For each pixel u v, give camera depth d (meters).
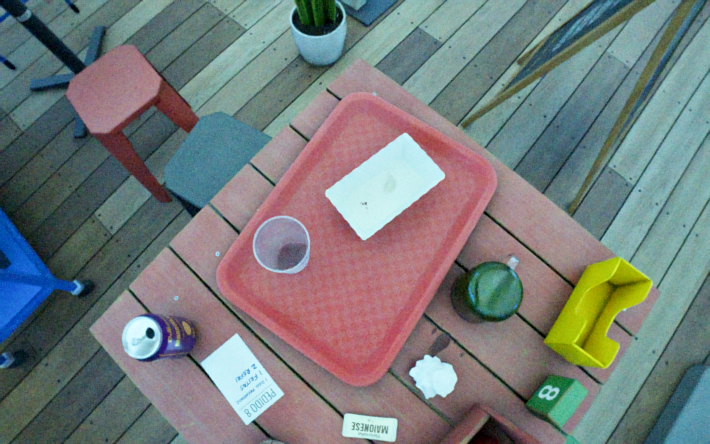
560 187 1.452
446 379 0.545
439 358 0.599
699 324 1.304
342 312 0.617
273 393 0.587
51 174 1.500
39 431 1.240
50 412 1.256
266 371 0.597
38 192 1.480
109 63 1.102
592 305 0.611
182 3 1.721
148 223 1.437
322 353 0.584
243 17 1.687
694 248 1.379
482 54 1.616
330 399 0.585
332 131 0.687
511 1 1.696
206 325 0.617
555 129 1.518
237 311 0.622
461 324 0.612
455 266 0.637
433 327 0.612
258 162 0.690
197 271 0.640
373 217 0.656
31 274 1.095
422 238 0.647
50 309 1.353
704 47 1.625
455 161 0.678
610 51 1.621
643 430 1.215
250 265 0.639
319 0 1.320
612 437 1.212
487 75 1.587
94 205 1.460
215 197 0.674
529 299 0.620
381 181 0.672
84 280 1.326
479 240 0.647
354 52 1.623
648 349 1.285
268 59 1.622
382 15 1.676
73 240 1.424
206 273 0.639
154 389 0.590
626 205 1.429
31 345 1.323
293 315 0.617
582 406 0.573
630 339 0.598
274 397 0.585
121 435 1.240
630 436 1.211
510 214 0.658
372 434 0.564
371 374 0.572
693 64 1.601
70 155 1.521
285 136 0.703
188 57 1.635
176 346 0.533
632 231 1.401
